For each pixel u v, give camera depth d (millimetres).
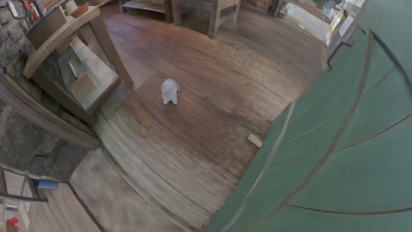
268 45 1589
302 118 532
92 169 779
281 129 672
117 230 590
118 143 909
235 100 1151
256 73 1315
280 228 220
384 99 112
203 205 767
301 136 452
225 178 861
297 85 1298
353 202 98
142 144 927
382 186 58
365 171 110
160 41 1484
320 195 189
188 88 1173
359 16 775
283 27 1975
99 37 613
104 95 935
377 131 116
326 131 280
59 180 558
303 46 1740
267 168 573
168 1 1368
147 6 1689
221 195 805
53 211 464
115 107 1045
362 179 108
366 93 179
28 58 284
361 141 153
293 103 751
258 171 602
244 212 453
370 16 134
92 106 866
